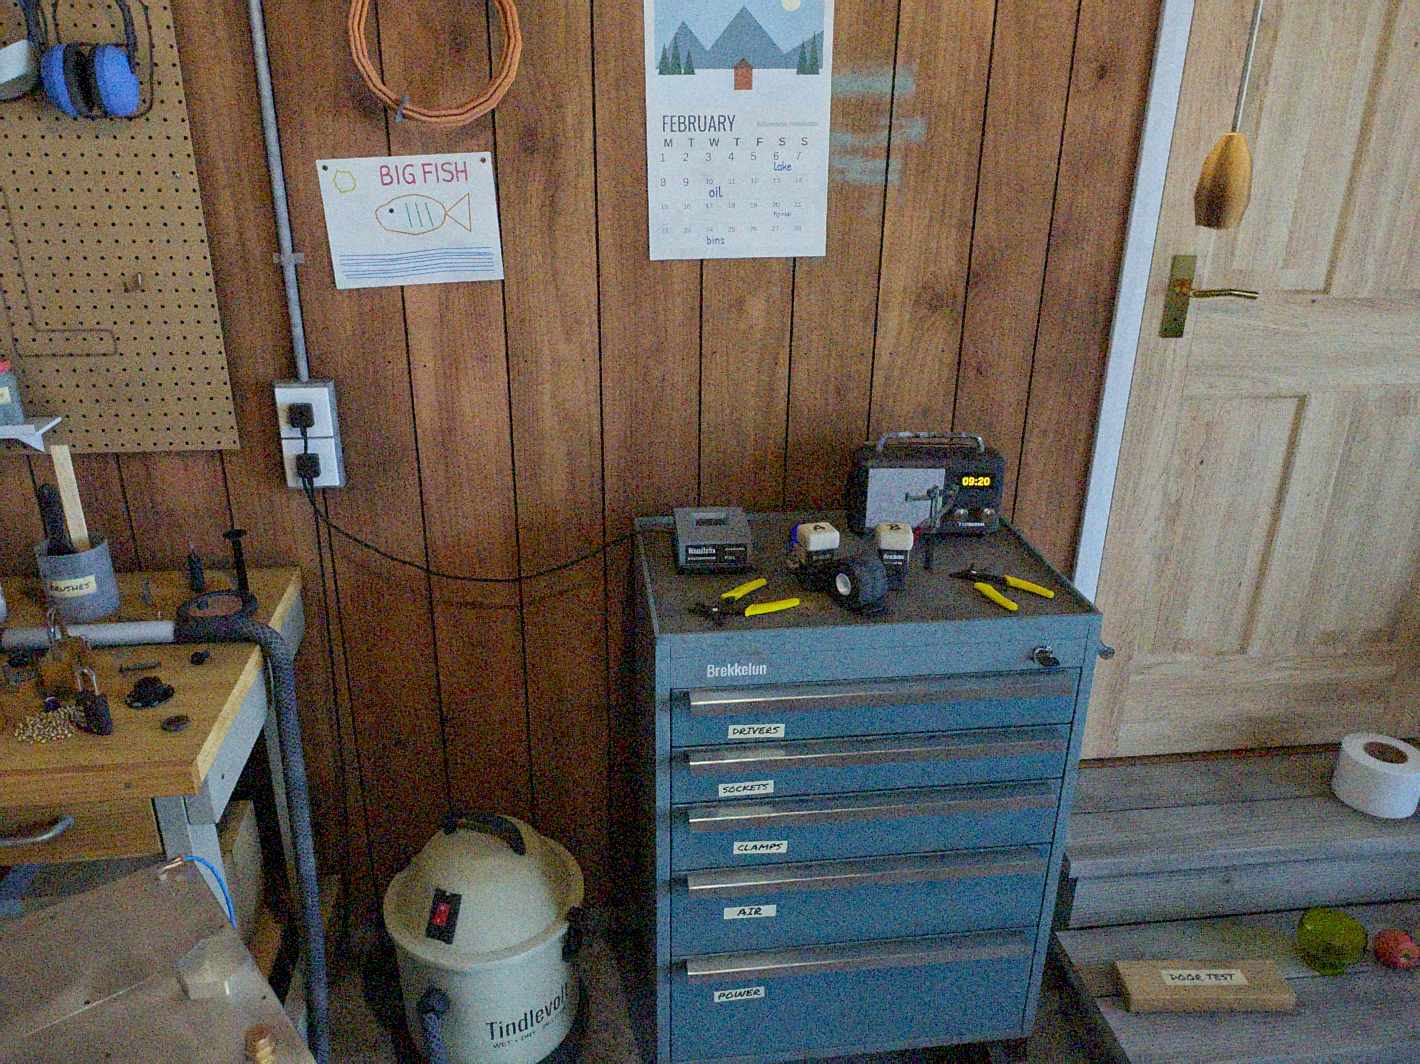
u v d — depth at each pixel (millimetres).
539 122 1710
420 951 1791
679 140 1745
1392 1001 1963
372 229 1736
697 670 1568
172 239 1681
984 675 1633
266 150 1675
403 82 1663
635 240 1797
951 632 1599
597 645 2076
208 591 1833
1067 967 2064
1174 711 2315
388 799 2146
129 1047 1052
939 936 1825
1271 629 2267
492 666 2064
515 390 1867
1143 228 1886
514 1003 1837
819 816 1654
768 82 1729
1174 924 2137
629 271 1815
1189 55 1800
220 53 1617
